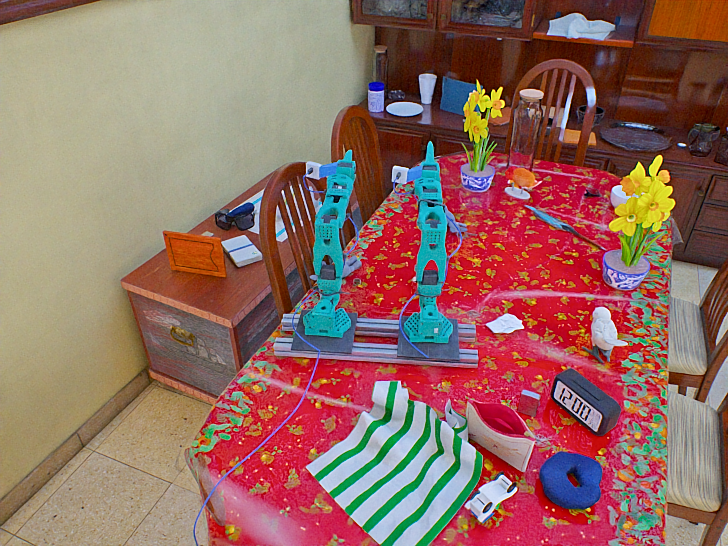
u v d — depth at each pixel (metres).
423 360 1.288
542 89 2.327
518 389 1.239
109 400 2.106
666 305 1.465
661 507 1.008
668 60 2.826
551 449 1.114
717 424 1.527
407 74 3.377
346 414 1.185
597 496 0.998
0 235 1.564
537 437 1.137
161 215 2.109
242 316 1.829
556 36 2.672
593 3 2.818
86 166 1.760
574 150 2.789
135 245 2.029
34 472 1.863
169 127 2.034
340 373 1.278
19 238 1.618
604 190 1.967
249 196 2.421
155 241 2.115
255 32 2.334
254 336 1.952
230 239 2.108
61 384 1.886
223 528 0.988
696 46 2.460
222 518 1.002
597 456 1.101
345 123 1.812
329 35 2.867
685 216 2.776
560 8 2.885
